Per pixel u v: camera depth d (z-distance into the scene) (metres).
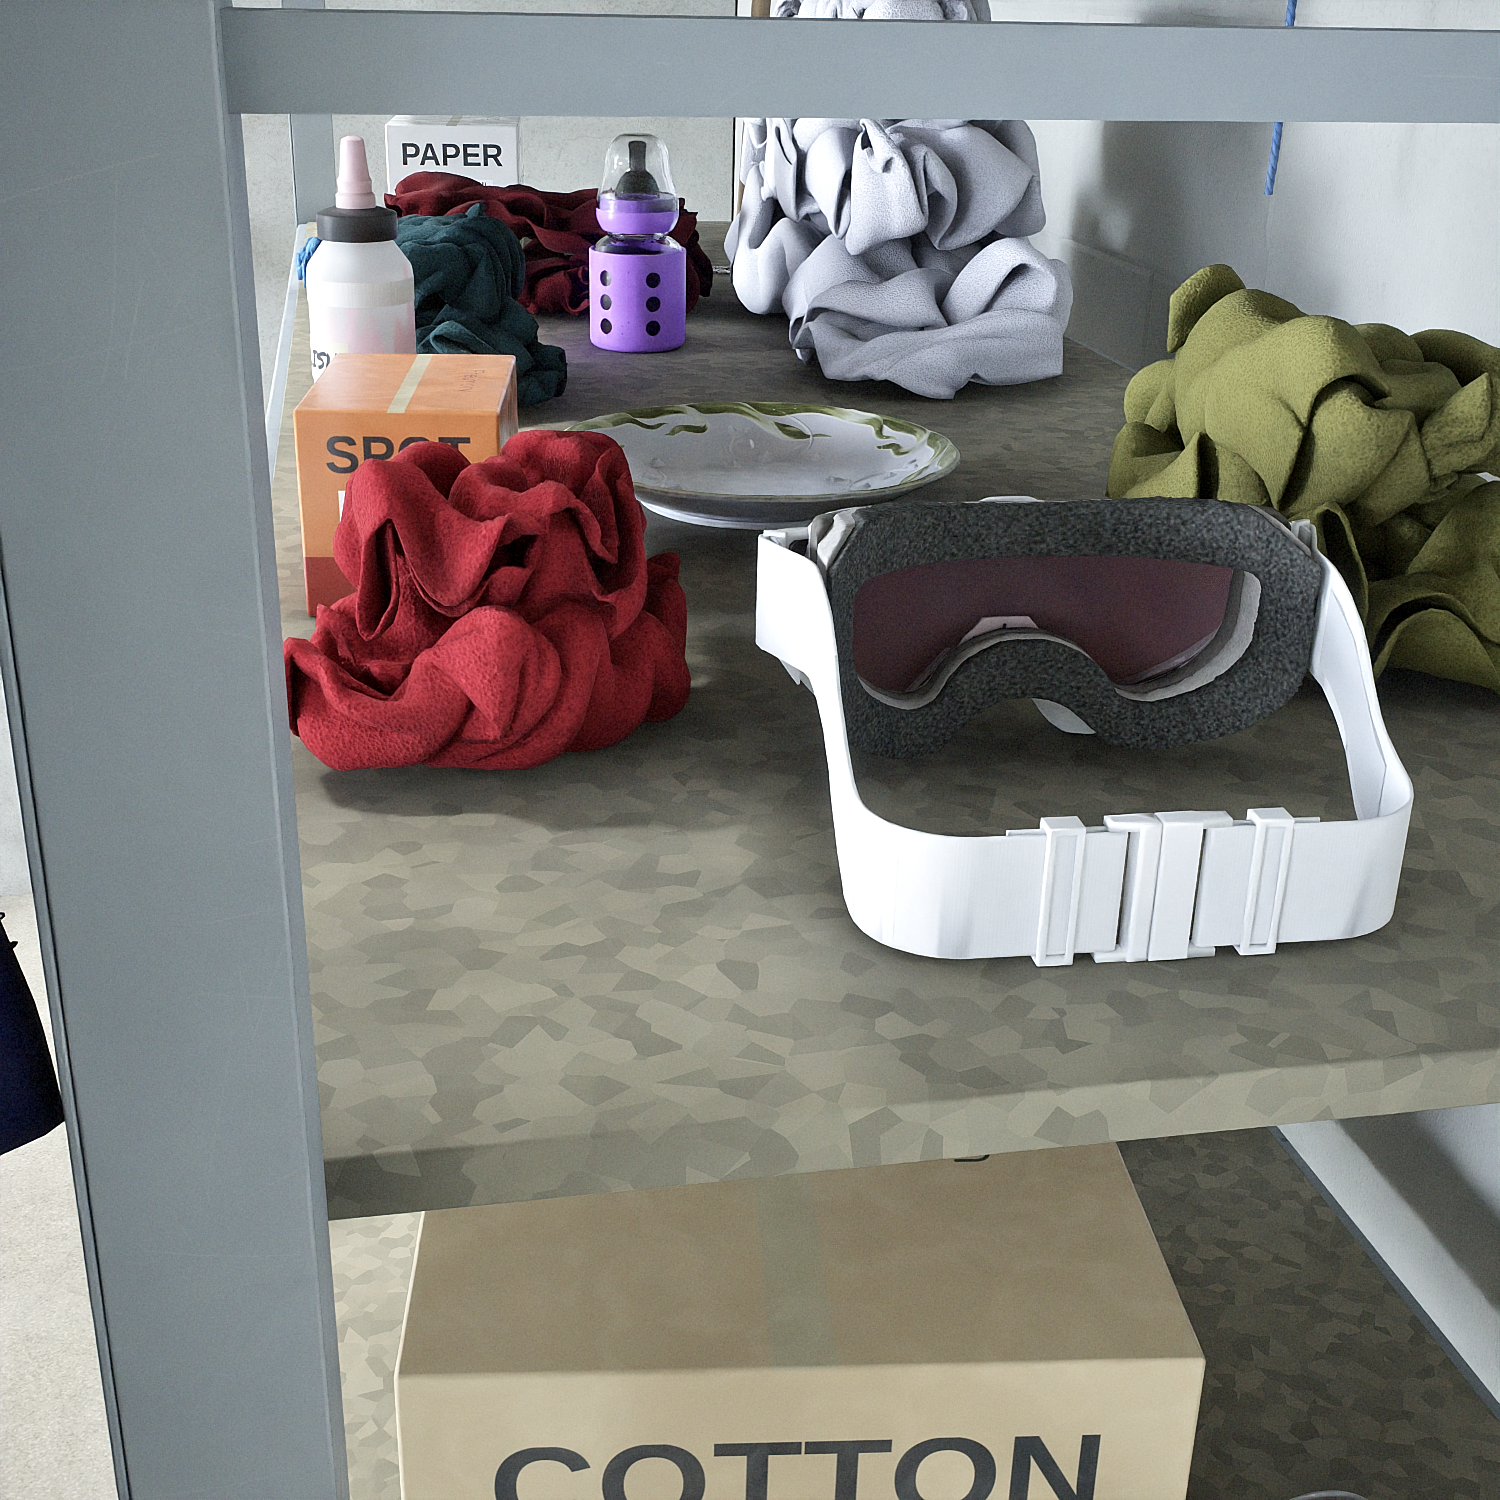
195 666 0.330
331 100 0.313
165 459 0.315
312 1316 0.387
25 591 0.319
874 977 0.526
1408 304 1.195
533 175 3.230
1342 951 0.546
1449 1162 1.206
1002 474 1.059
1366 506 0.715
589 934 0.546
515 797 0.634
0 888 3.539
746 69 0.324
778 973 0.527
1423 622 0.718
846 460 1.038
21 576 0.318
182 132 0.296
